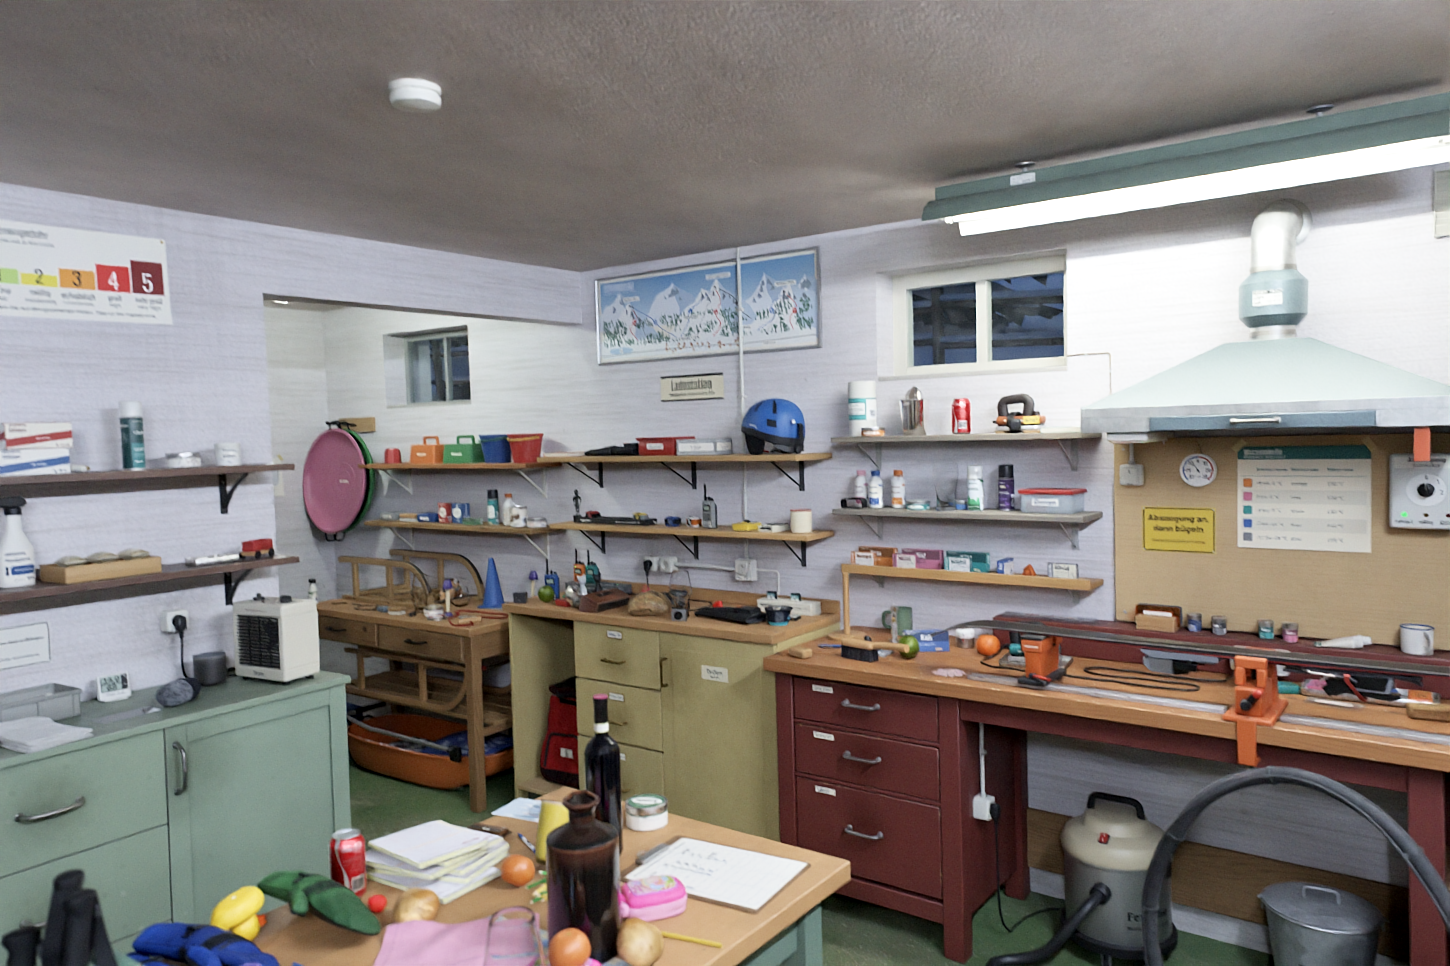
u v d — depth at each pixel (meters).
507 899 1.914
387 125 2.401
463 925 1.804
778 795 3.600
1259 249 2.847
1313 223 2.941
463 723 5.329
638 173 2.897
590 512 4.541
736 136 2.559
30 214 2.923
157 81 2.090
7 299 2.877
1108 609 3.338
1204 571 3.141
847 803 3.301
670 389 4.370
